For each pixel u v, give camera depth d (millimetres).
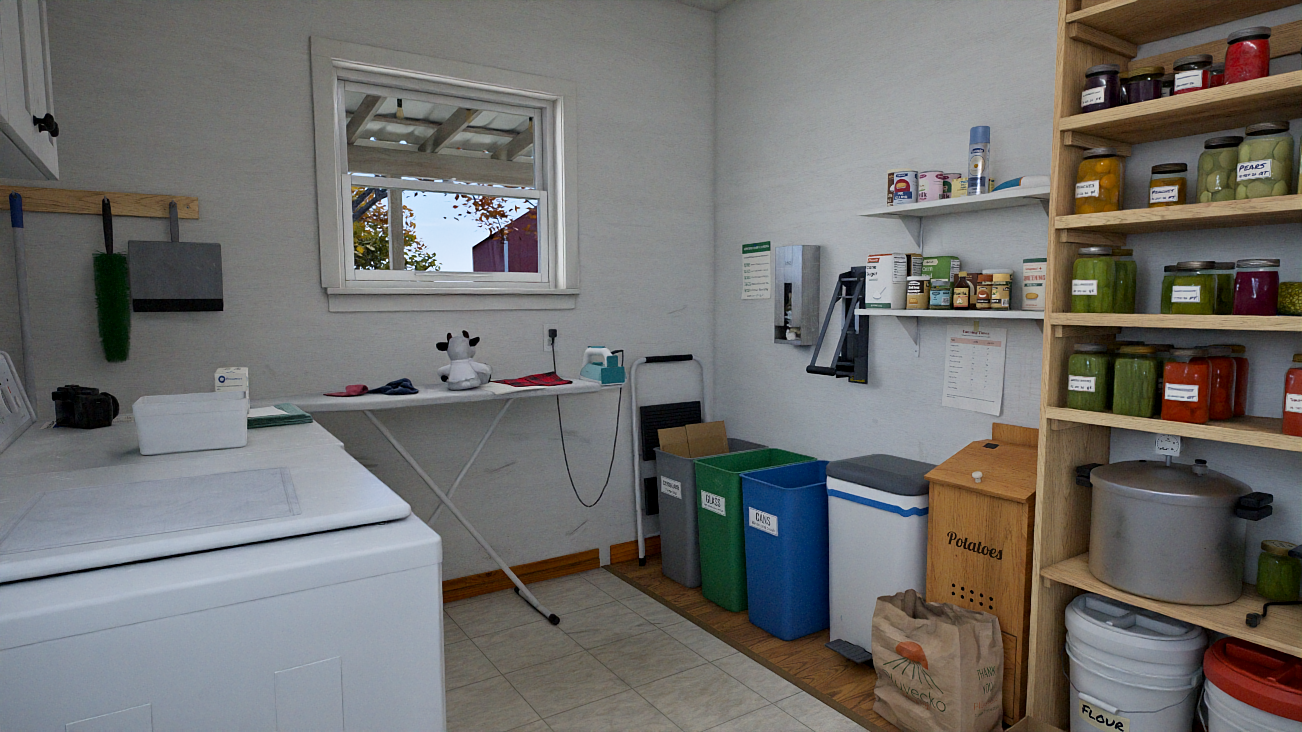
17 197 2124
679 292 3495
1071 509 2022
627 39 3242
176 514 947
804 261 2964
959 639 1928
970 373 2474
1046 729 1901
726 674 2403
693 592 3073
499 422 3052
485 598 3018
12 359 2199
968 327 2471
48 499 1020
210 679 801
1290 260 1758
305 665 852
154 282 2316
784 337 3147
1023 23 2263
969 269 2458
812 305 3007
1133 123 1771
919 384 2646
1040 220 2252
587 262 3218
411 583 913
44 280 2225
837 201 2919
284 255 2572
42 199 2194
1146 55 1989
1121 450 2094
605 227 3253
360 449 2760
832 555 2554
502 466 3074
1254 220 1678
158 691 775
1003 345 2370
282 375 2597
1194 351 1673
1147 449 2038
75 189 2248
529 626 2759
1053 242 1879
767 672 2415
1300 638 1552
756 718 2151
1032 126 2257
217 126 2436
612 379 2871
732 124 3423
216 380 1867
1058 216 1860
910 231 2578
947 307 2351
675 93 3399
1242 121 1754
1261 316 1526
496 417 2806
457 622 2795
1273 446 1521
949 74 2481
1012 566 2048
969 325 2469
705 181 3529
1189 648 1765
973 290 2372
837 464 2524
